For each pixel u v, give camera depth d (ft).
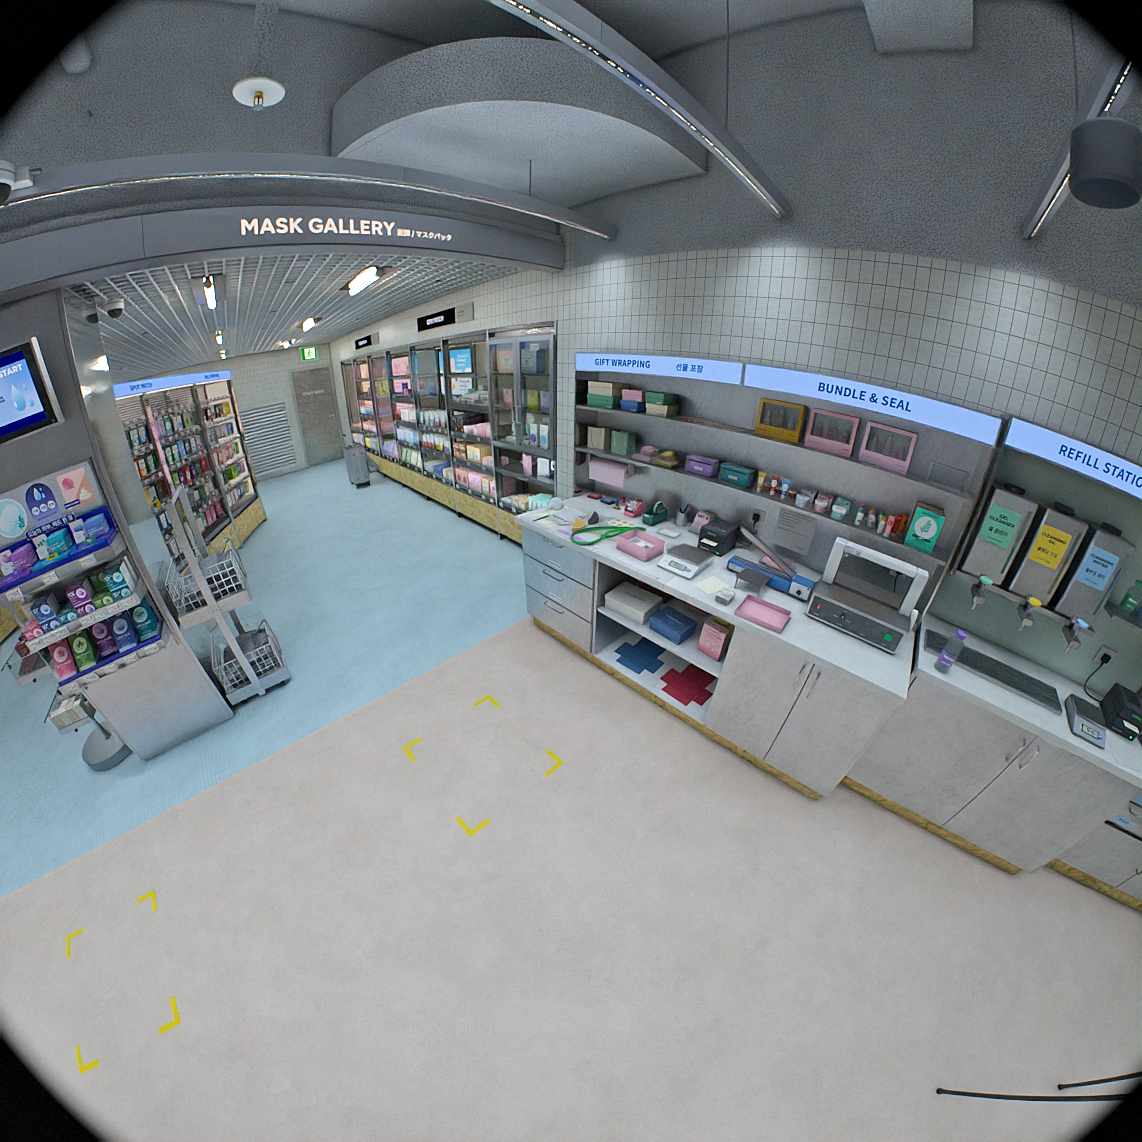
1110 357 2.141
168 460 8.309
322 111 2.974
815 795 5.351
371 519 14.900
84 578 3.228
